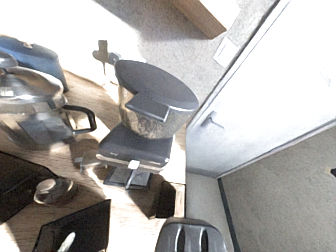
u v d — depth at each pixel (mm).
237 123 688
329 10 325
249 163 1131
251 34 362
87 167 231
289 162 868
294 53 407
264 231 842
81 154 252
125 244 191
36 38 357
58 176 207
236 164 1177
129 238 199
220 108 595
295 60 425
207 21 246
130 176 206
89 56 399
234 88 508
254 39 362
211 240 56
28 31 344
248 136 796
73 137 255
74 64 401
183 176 363
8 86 136
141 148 154
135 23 336
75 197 199
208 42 375
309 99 563
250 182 1094
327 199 635
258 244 845
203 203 1151
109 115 378
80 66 407
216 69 442
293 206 752
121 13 319
